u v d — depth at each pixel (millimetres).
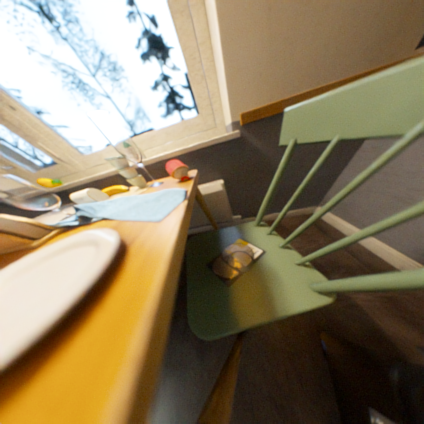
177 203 208
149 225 169
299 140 221
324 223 846
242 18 272
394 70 114
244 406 361
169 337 542
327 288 215
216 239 450
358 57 328
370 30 295
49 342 73
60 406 51
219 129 546
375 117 137
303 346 425
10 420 51
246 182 669
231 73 338
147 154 619
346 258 625
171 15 324
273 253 342
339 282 195
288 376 384
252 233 428
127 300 83
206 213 613
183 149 480
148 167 559
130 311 76
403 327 405
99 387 52
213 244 432
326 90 374
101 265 98
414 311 427
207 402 175
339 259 629
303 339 439
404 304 446
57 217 363
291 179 672
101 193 356
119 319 74
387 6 271
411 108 115
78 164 640
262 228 436
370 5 269
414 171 414
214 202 686
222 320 247
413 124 118
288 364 403
